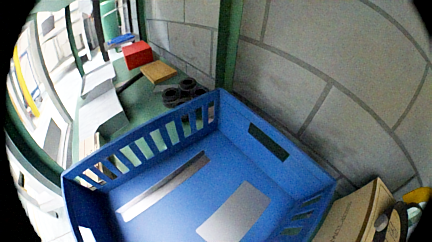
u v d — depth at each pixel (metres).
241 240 0.201
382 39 0.099
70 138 0.348
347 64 0.189
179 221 0.219
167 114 0.242
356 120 0.215
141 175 0.275
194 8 0.422
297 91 0.314
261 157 0.296
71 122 0.386
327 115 0.274
